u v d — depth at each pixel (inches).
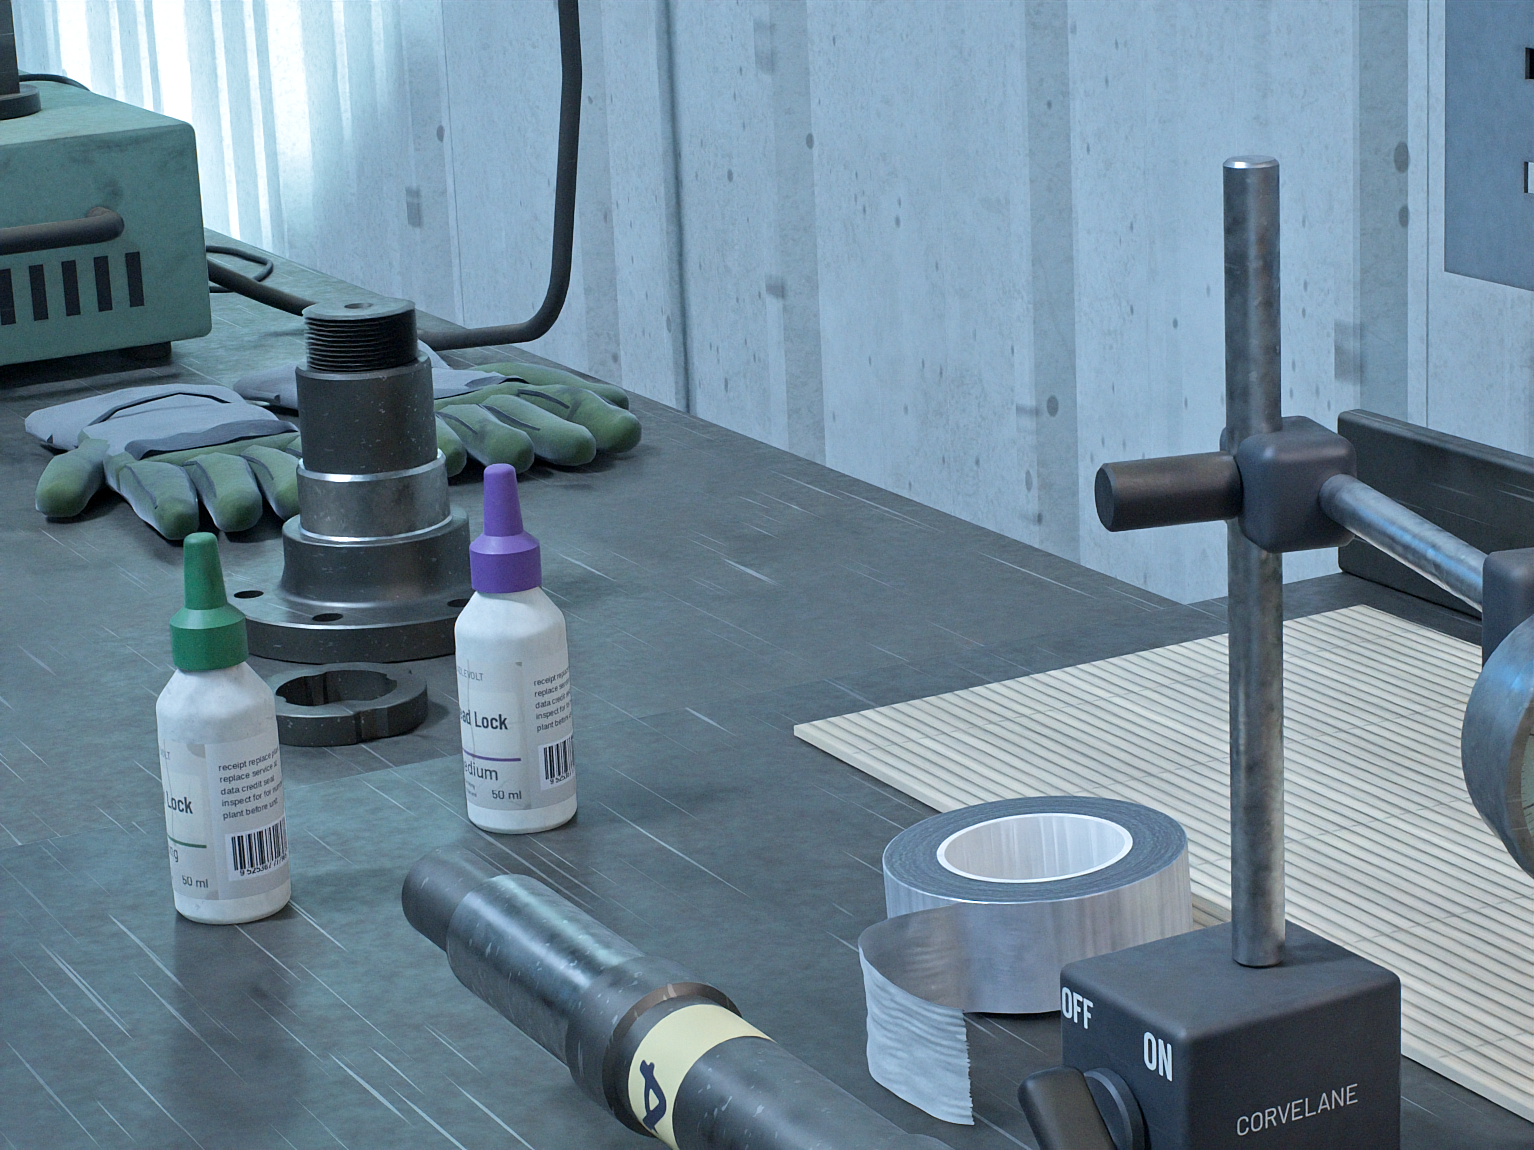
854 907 38.77
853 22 65.29
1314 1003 30.22
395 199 86.59
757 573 57.98
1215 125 55.73
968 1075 32.94
